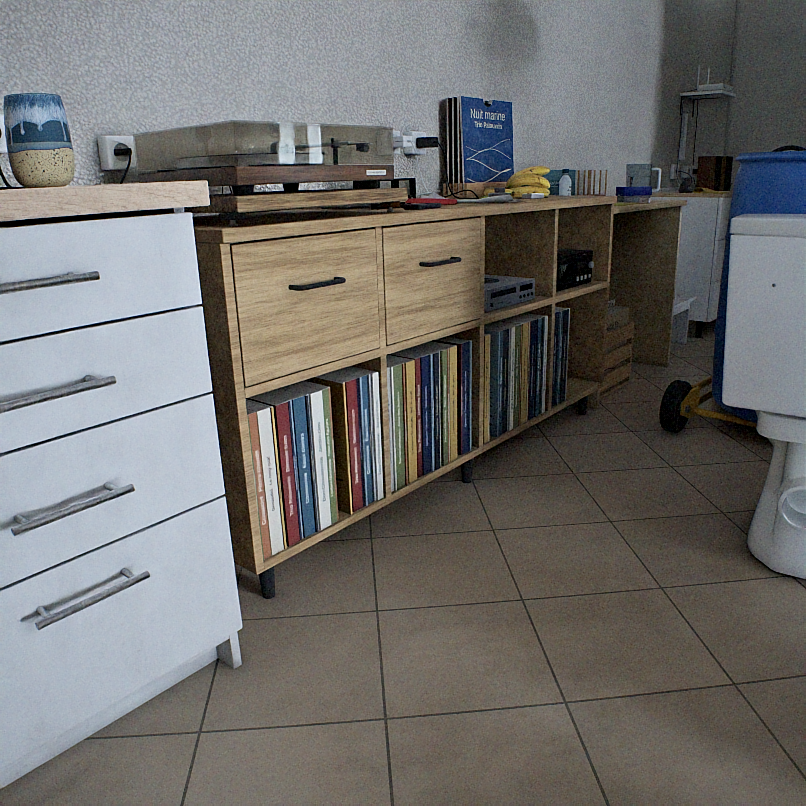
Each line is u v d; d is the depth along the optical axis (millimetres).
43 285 817
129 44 1469
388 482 1658
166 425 1036
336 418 1524
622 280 3162
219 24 1624
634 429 2386
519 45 2585
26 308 848
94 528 975
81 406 928
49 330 875
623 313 2766
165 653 1111
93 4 1392
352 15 1934
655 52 3531
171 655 1121
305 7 1805
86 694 1011
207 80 1631
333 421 1533
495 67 2495
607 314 2447
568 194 2497
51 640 953
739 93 4510
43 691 956
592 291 2320
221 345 1252
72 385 876
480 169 2361
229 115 1697
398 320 1571
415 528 1760
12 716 926
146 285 968
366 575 1557
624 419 2485
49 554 929
